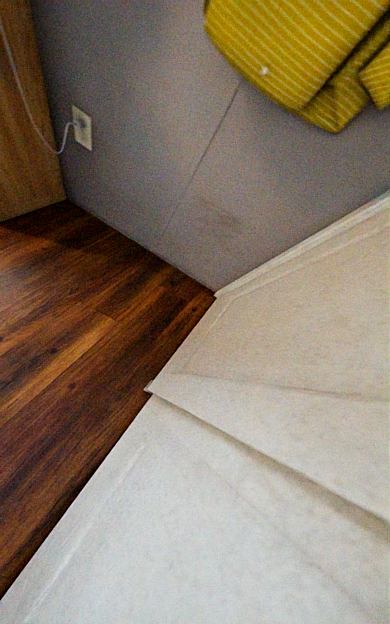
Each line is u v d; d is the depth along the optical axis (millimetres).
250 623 169
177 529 281
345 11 269
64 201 983
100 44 466
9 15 441
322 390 251
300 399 255
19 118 598
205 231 814
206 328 825
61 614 316
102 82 527
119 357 808
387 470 154
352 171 475
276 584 176
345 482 166
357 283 348
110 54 473
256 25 303
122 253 1007
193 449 382
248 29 308
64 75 549
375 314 272
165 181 697
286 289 545
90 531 432
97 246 963
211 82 445
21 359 674
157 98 508
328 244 563
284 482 227
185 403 470
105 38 454
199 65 430
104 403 725
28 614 370
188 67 439
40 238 861
